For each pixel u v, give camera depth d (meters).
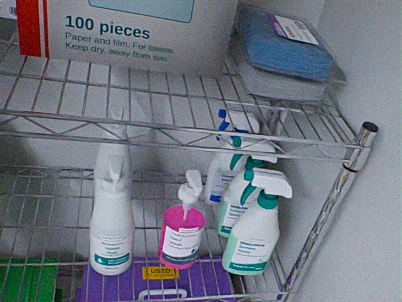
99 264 0.686
